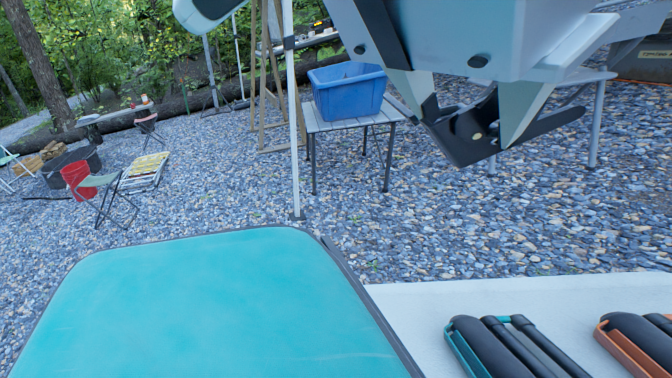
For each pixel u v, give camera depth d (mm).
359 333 160
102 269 281
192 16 117
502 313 331
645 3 3029
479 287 363
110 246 2002
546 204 1254
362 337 158
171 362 182
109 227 2244
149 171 2866
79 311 242
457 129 180
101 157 4128
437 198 1478
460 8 97
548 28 97
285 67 4997
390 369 142
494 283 362
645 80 1811
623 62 1882
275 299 198
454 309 350
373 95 1448
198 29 122
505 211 1284
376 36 131
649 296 304
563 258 1040
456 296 362
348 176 1891
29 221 2811
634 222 1066
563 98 1930
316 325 172
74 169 2966
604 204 1164
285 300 194
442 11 103
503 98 139
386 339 156
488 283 364
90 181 2150
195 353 182
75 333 224
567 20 98
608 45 2413
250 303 202
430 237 1283
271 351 170
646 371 253
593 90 1903
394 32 122
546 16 93
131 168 3083
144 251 292
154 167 2902
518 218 1239
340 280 194
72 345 215
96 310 239
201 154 3043
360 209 1576
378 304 382
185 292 228
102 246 2029
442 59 121
